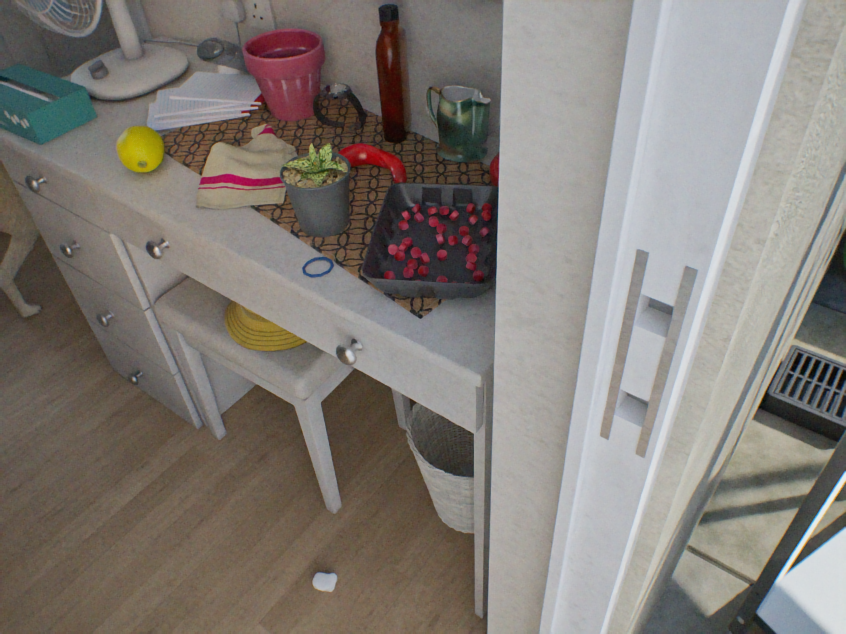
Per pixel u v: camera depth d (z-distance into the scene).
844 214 1.369
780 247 0.535
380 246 0.954
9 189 1.860
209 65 1.494
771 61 0.337
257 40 1.255
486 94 1.183
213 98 1.302
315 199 0.952
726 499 1.501
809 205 0.602
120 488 1.611
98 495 1.600
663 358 0.491
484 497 1.048
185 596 1.411
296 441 1.680
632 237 0.447
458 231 0.997
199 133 1.264
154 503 1.576
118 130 1.299
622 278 0.472
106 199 1.216
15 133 1.310
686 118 0.379
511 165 0.533
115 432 1.733
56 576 1.459
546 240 0.556
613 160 0.408
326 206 0.965
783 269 0.645
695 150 0.386
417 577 1.413
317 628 1.349
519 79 0.483
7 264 1.950
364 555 1.454
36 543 1.519
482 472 1.004
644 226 0.436
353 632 1.339
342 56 1.340
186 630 1.361
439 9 1.141
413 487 1.568
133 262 1.371
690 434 0.584
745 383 0.863
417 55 1.225
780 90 0.384
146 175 1.174
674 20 0.352
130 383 1.851
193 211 1.086
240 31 1.483
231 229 1.045
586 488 0.646
